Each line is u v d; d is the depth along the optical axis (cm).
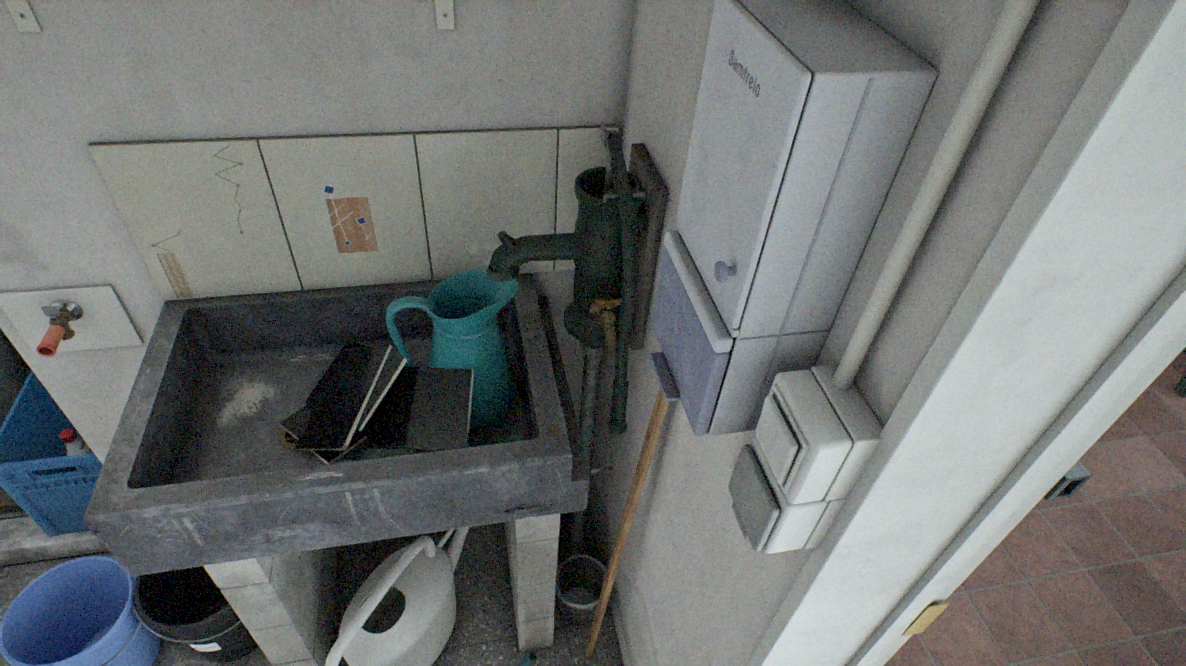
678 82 93.1
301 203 120.3
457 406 119.0
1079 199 36.7
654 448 114.5
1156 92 32.6
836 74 43.0
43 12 93.8
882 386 53.9
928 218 45.1
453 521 114.8
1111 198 37.1
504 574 189.3
